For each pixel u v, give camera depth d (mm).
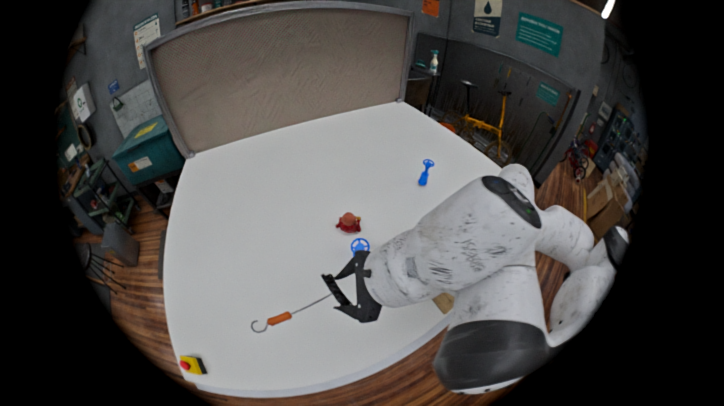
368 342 268
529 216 69
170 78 588
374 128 1145
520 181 246
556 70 912
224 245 477
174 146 847
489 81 1827
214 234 503
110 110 577
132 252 510
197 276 343
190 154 839
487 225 84
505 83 1578
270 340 243
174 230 456
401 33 1147
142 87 803
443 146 993
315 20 851
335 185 759
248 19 675
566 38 631
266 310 324
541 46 985
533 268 73
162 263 673
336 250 521
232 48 719
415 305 353
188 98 710
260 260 462
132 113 814
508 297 59
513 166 298
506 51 1452
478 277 82
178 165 917
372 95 1360
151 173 785
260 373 130
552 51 875
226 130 944
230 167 818
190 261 378
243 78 843
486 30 1581
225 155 896
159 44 438
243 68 812
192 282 315
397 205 671
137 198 1083
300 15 796
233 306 304
